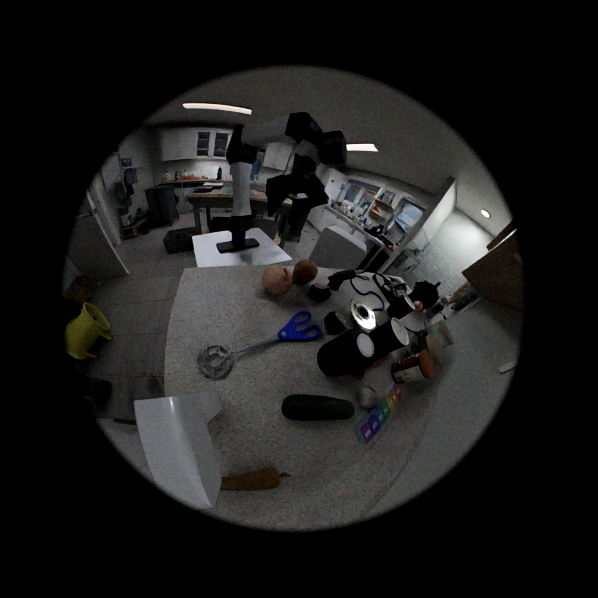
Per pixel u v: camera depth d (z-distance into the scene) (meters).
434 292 0.511
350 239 1.119
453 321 0.460
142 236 1.283
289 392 0.189
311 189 0.211
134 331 0.615
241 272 0.333
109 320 0.484
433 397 0.151
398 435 0.122
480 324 0.190
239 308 0.264
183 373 0.145
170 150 0.911
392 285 0.563
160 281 1.020
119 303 0.628
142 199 1.220
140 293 0.824
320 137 0.129
